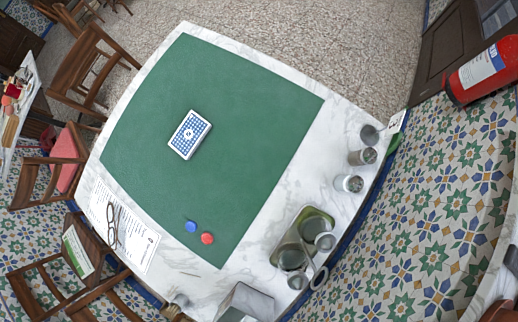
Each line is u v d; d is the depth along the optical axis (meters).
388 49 1.325
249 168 0.397
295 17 1.381
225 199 0.383
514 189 0.188
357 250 0.832
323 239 0.249
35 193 0.710
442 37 0.966
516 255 0.124
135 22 1.436
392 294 0.429
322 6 1.418
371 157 0.315
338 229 0.369
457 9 0.799
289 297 0.332
